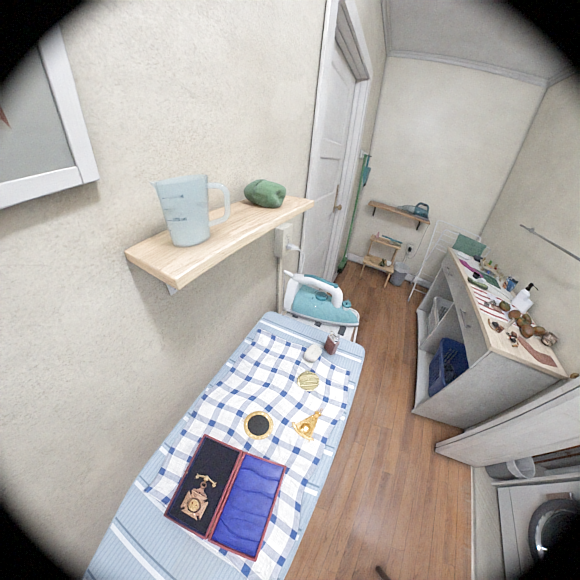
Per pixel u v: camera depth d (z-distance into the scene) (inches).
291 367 20.36
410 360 60.85
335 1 12.11
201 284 17.06
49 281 5.82
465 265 48.59
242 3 6.70
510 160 46.34
